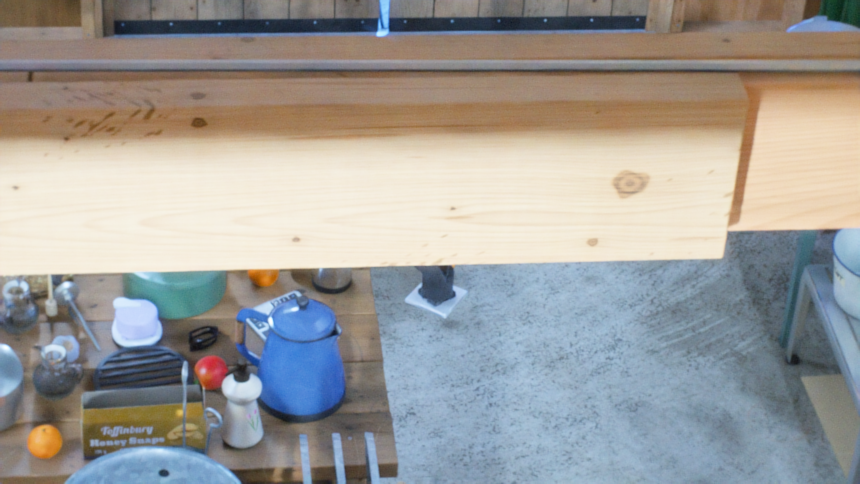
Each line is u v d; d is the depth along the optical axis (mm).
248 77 1606
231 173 1588
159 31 6218
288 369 3763
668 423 5010
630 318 5313
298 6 6224
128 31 6206
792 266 5522
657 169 1631
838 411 5073
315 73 1616
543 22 6351
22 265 1616
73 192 1582
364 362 3962
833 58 1678
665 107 1597
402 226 1636
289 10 6233
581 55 1657
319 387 3786
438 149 1596
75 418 3793
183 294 3996
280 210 1613
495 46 1660
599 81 1608
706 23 6388
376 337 4021
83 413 3687
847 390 5136
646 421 5011
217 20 6218
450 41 1661
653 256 1681
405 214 1629
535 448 4914
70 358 3890
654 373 5151
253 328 4011
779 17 6424
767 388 5131
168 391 3712
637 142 1613
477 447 4905
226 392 3688
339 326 3772
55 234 1603
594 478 4846
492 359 5156
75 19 6151
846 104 1662
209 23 6221
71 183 1577
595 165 1622
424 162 1602
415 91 1582
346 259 1648
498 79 1602
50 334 3971
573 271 5450
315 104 1561
